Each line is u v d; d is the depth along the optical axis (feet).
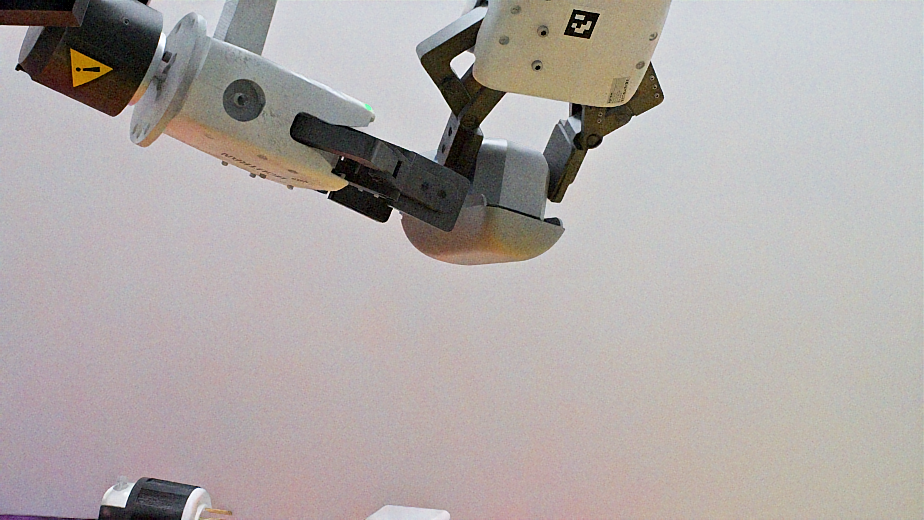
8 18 1.947
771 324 3.545
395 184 2.170
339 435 3.576
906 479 3.544
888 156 3.531
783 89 3.534
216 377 3.581
